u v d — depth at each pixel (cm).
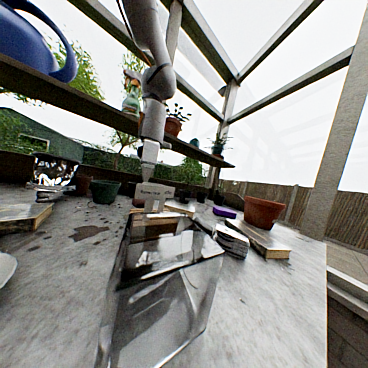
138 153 24.2
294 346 7.5
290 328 8.6
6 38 19.2
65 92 23.7
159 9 55.5
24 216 13.1
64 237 13.3
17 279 8.2
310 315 9.9
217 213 37.8
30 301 7.1
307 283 13.9
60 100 27.6
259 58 67.7
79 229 15.4
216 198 61.6
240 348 6.9
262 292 11.3
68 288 8.3
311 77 44.0
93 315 7.1
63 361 5.3
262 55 66.1
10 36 19.5
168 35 51.0
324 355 7.4
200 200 56.5
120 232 16.7
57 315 6.8
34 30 22.1
